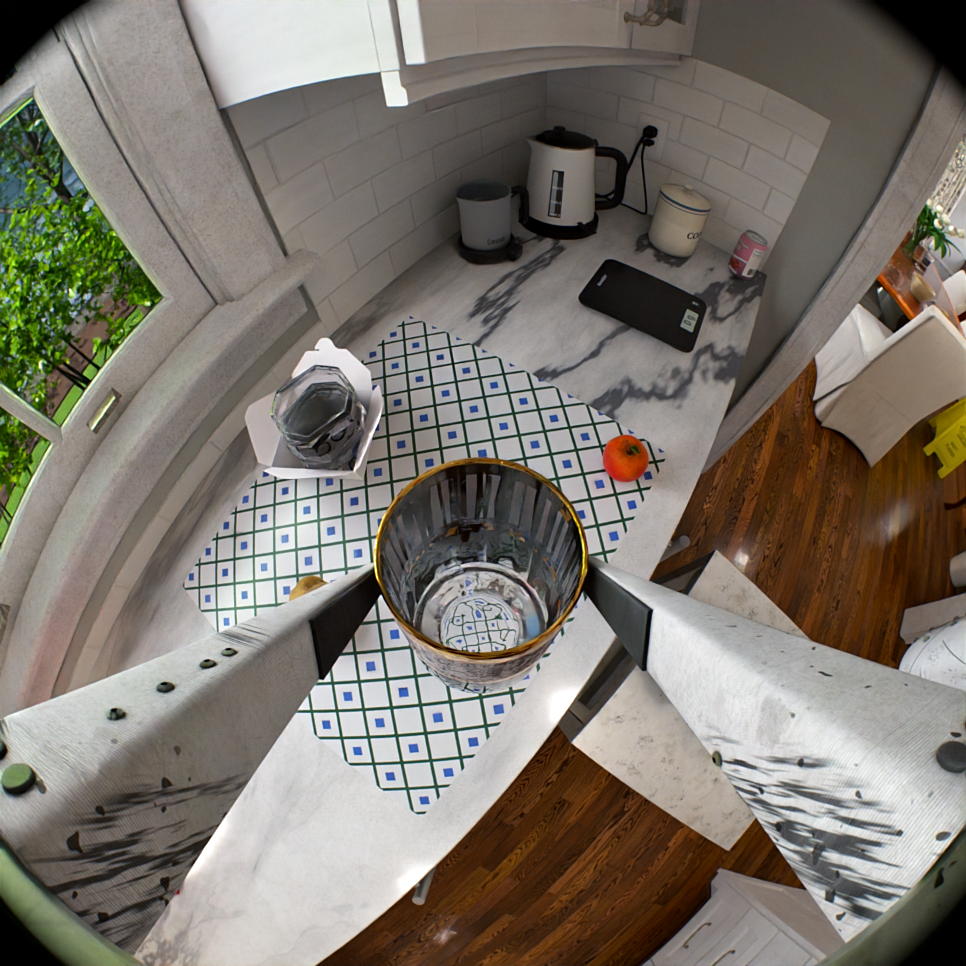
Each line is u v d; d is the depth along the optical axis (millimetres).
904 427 1161
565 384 580
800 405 1596
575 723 630
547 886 951
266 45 134
